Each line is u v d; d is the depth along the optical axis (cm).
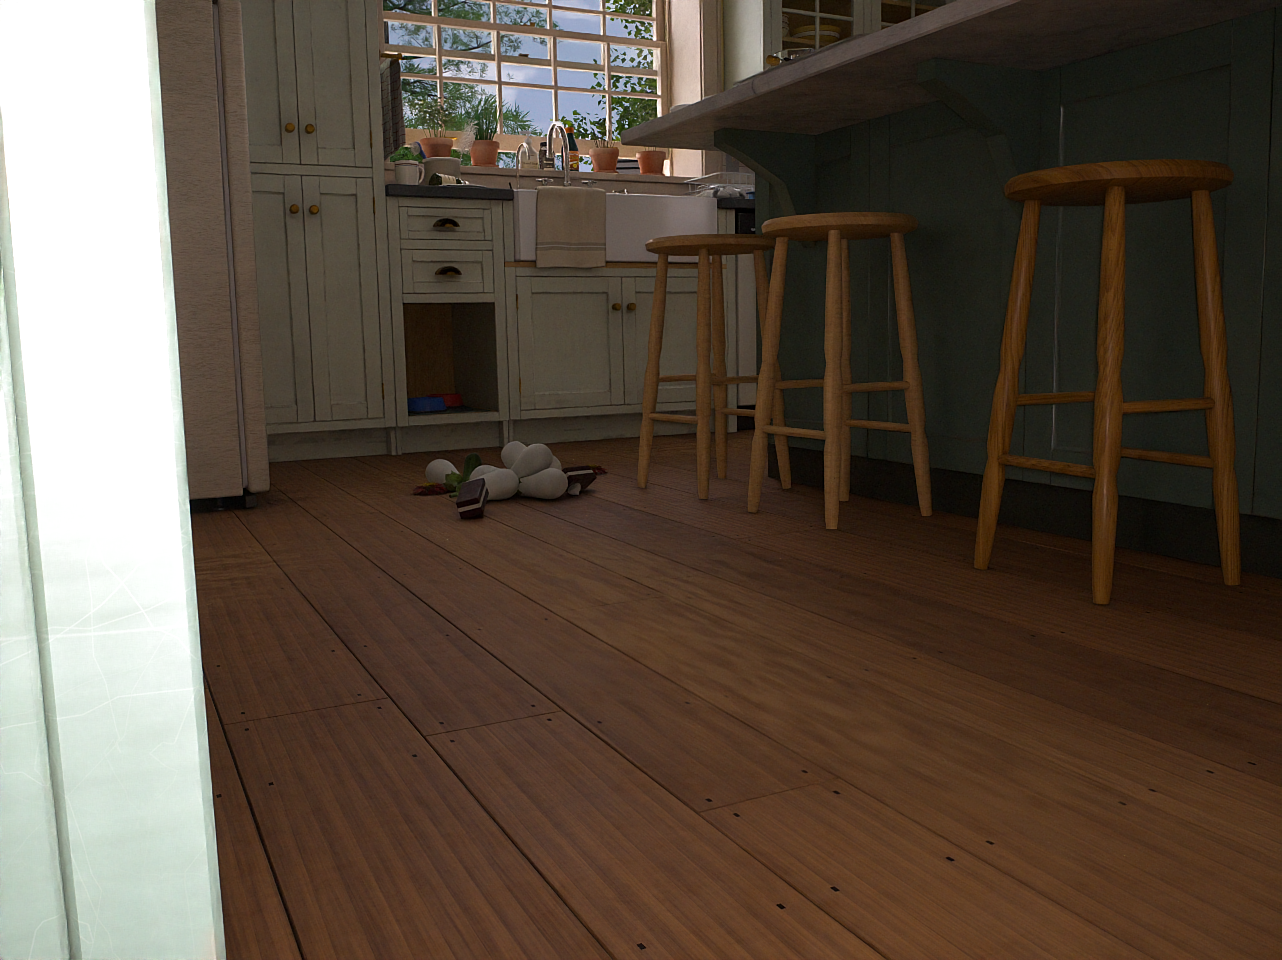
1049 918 74.8
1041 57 192.0
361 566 195.3
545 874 82.6
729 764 103.0
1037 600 161.4
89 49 13.5
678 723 114.1
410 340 432.4
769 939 73.1
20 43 13.2
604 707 119.4
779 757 104.4
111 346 14.0
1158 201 176.3
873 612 156.7
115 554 14.3
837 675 128.7
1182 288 181.0
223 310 255.3
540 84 476.2
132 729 14.6
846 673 129.6
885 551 199.1
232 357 257.3
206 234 251.8
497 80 467.7
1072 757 102.6
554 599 168.3
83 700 14.3
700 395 262.8
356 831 90.4
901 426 236.6
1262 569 173.4
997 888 79.0
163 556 14.6
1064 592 165.9
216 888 15.5
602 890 80.1
